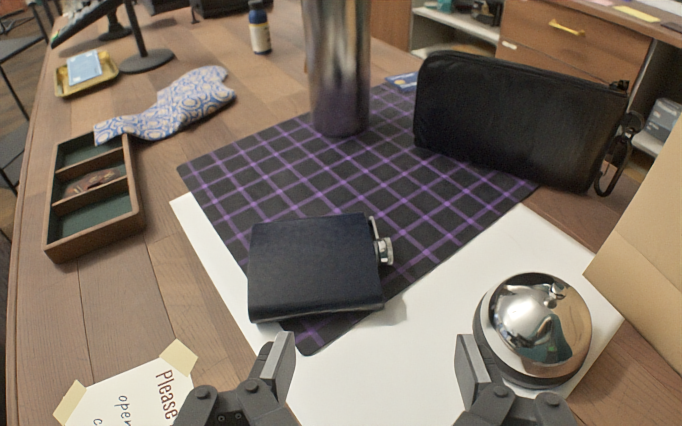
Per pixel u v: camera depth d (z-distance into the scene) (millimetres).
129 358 253
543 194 365
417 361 249
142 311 282
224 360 253
